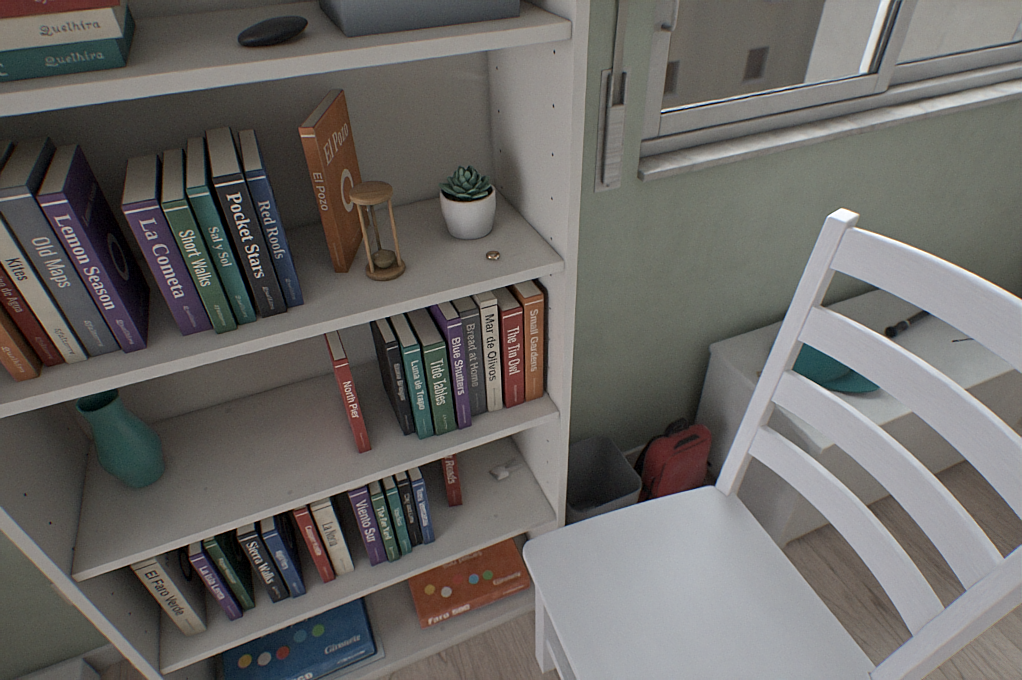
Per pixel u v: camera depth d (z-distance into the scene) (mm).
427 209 1006
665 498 1216
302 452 1012
